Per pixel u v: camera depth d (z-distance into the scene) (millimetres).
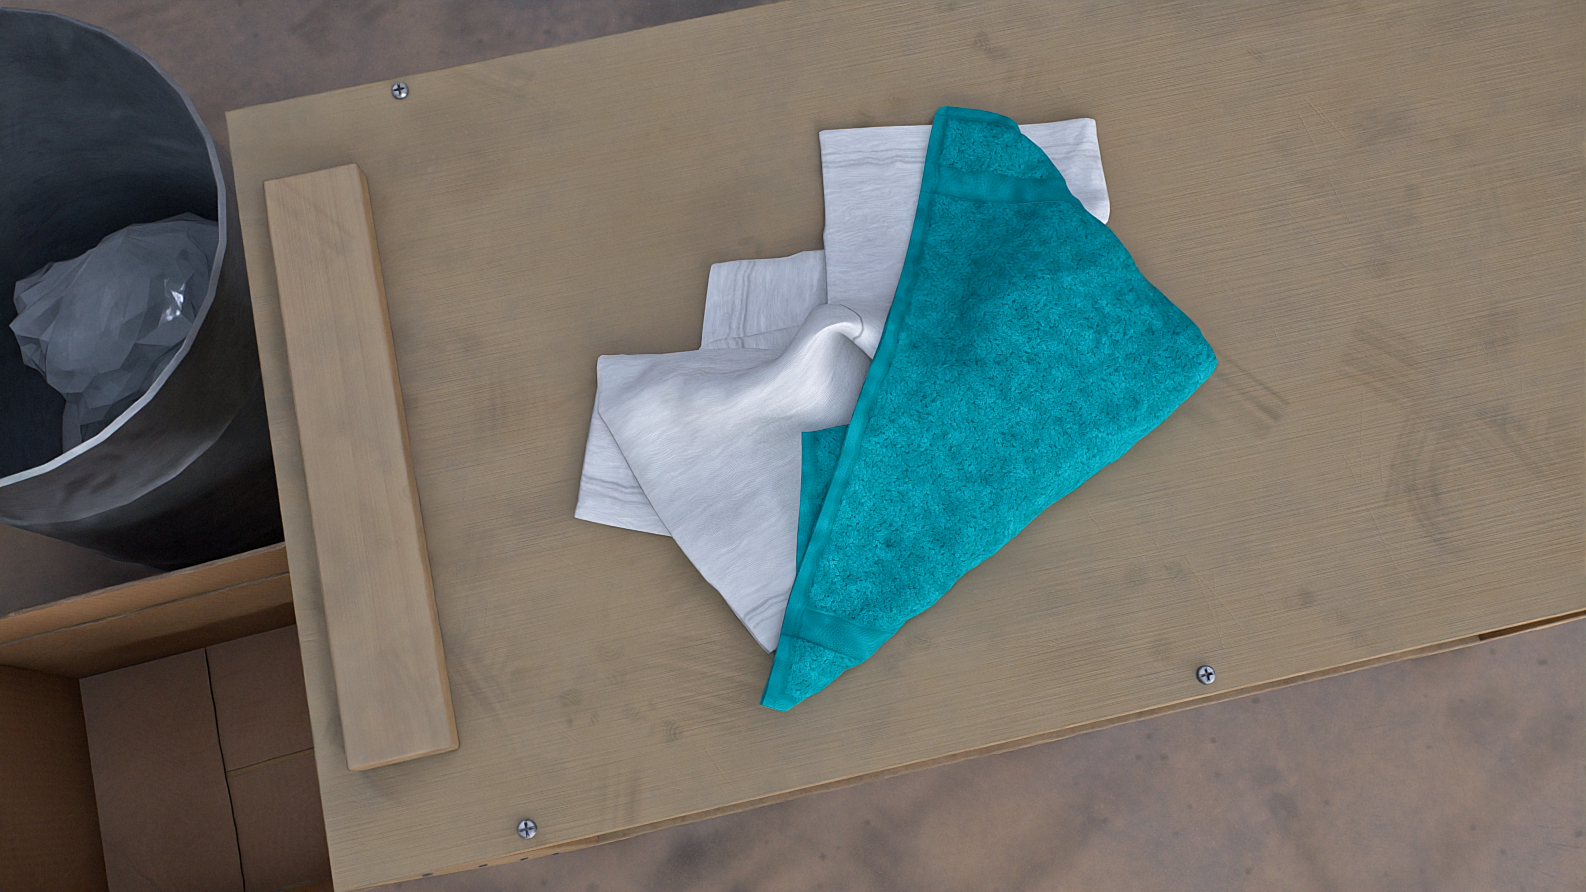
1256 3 914
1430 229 878
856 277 859
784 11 912
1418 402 852
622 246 875
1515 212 880
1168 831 1433
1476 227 878
